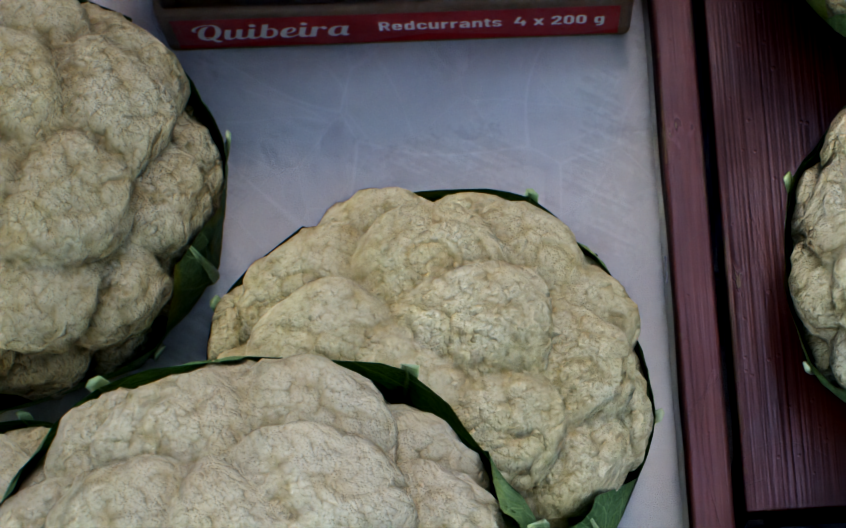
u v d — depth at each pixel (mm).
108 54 598
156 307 619
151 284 612
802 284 688
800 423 757
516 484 584
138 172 603
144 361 653
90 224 585
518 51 734
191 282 633
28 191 576
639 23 739
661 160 707
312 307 573
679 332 689
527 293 584
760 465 753
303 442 455
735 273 766
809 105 782
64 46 600
